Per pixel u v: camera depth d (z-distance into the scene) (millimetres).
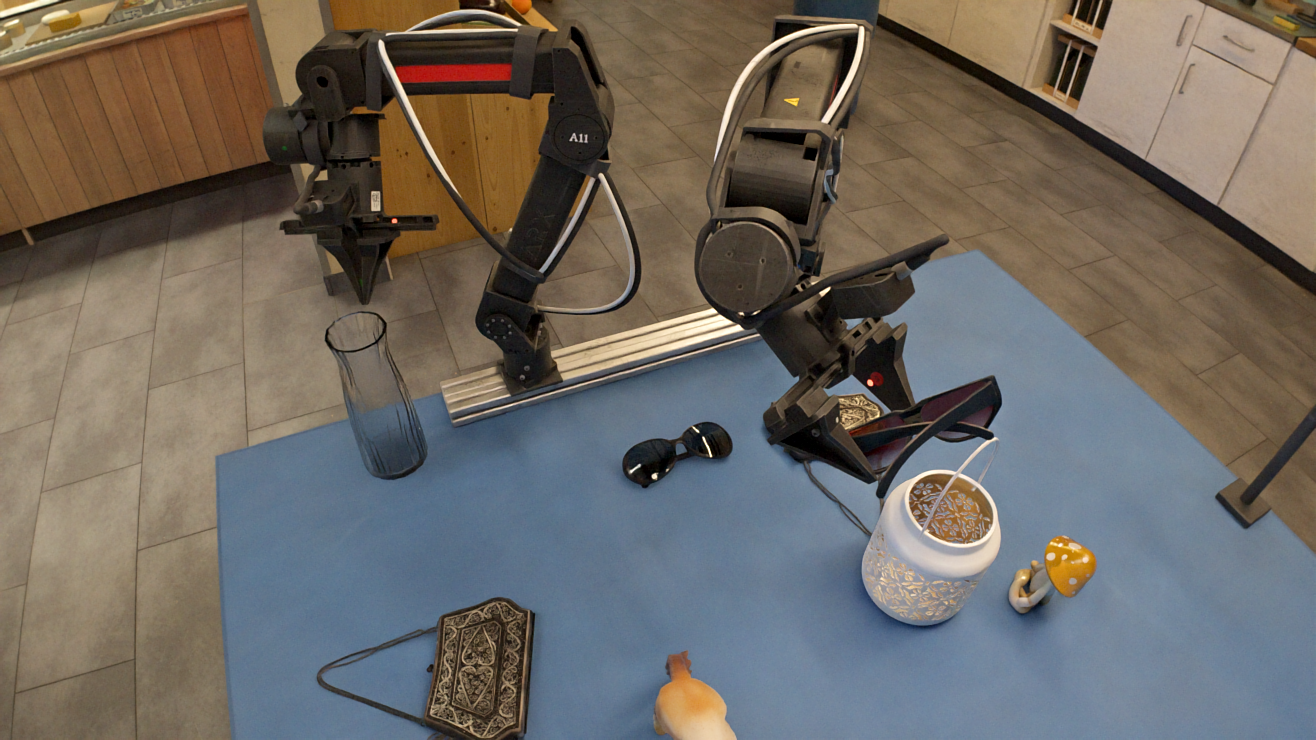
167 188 2693
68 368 2026
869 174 2932
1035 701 678
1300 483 1782
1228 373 2115
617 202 738
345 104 673
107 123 2391
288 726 647
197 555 1583
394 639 719
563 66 638
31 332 2150
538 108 2303
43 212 2470
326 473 873
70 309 2238
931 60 4006
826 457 558
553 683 695
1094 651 714
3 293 2309
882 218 2684
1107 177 3055
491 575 781
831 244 2544
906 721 668
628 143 3066
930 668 708
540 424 940
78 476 1729
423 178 2296
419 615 742
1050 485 879
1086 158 3182
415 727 656
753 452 913
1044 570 732
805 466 892
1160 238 2696
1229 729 640
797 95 601
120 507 1666
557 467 890
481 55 645
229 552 785
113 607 1468
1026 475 891
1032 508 853
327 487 858
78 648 1388
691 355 1026
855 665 712
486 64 653
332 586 762
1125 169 3132
